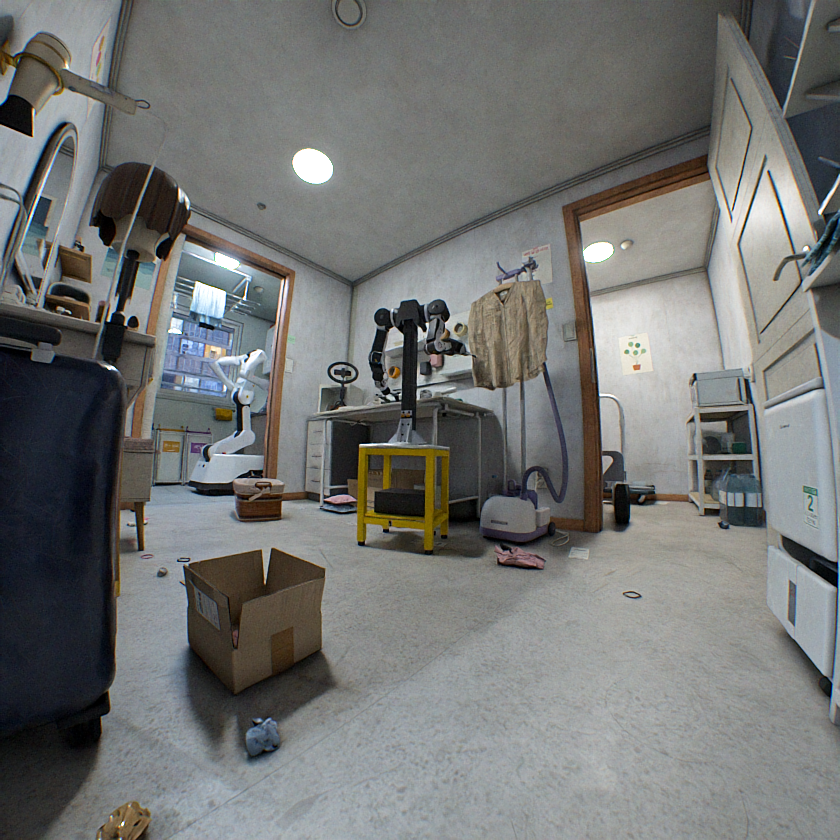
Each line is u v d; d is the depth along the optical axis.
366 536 1.575
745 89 0.769
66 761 0.270
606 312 3.221
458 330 2.370
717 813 0.240
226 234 2.307
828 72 0.487
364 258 2.892
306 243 2.640
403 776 0.325
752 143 0.835
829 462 0.395
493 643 0.638
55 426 0.305
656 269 2.760
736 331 2.008
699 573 0.945
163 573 0.868
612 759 0.332
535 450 1.913
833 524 0.382
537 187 1.969
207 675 0.477
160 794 0.263
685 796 0.267
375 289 3.105
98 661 0.312
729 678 0.447
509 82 1.302
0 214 0.608
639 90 1.253
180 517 1.679
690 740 0.341
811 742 0.292
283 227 2.413
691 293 2.691
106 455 0.350
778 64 0.797
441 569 1.122
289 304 2.748
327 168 1.813
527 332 1.607
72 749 0.287
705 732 0.349
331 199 2.133
